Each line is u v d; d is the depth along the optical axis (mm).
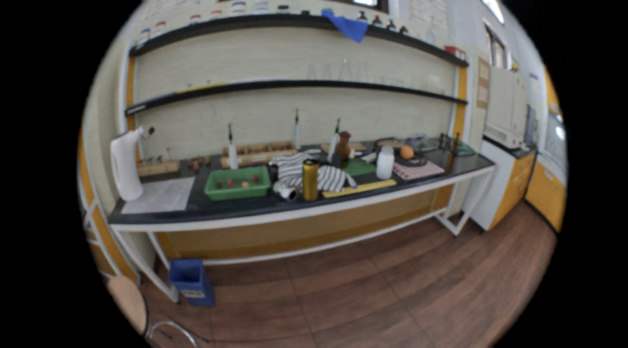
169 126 916
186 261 959
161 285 747
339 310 1075
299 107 1150
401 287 1212
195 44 785
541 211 1515
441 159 1137
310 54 1036
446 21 1161
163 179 785
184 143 993
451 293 1072
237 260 1144
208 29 675
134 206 564
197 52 812
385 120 1370
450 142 1412
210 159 1006
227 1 790
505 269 1084
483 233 1603
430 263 1383
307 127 1216
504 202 1387
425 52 1207
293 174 809
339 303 1125
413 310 1016
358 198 771
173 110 892
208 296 918
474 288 1043
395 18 1063
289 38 959
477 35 1033
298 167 872
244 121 1077
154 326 468
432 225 1811
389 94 1297
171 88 835
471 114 1375
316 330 934
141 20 487
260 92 1042
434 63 1304
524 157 1235
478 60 1134
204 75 887
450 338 715
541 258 893
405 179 888
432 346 708
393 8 1070
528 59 1521
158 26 527
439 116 1530
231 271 1281
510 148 1217
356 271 1374
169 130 925
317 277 1321
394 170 946
